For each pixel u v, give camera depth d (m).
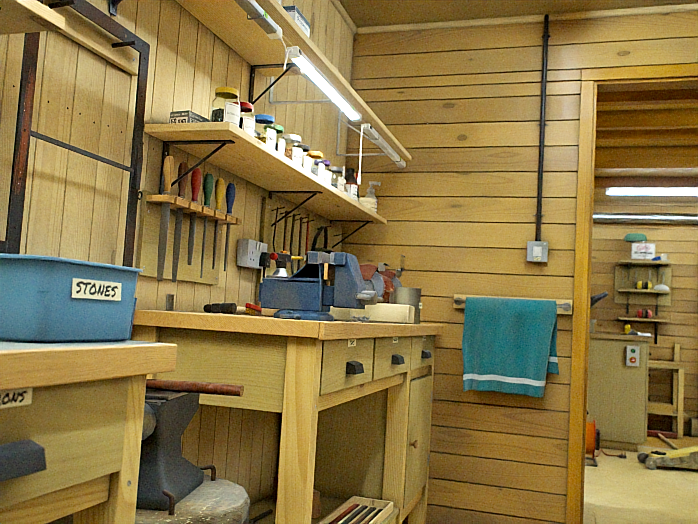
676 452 4.740
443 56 3.181
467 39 3.155
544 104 3.000
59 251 1.435
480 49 3.136
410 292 2.510
